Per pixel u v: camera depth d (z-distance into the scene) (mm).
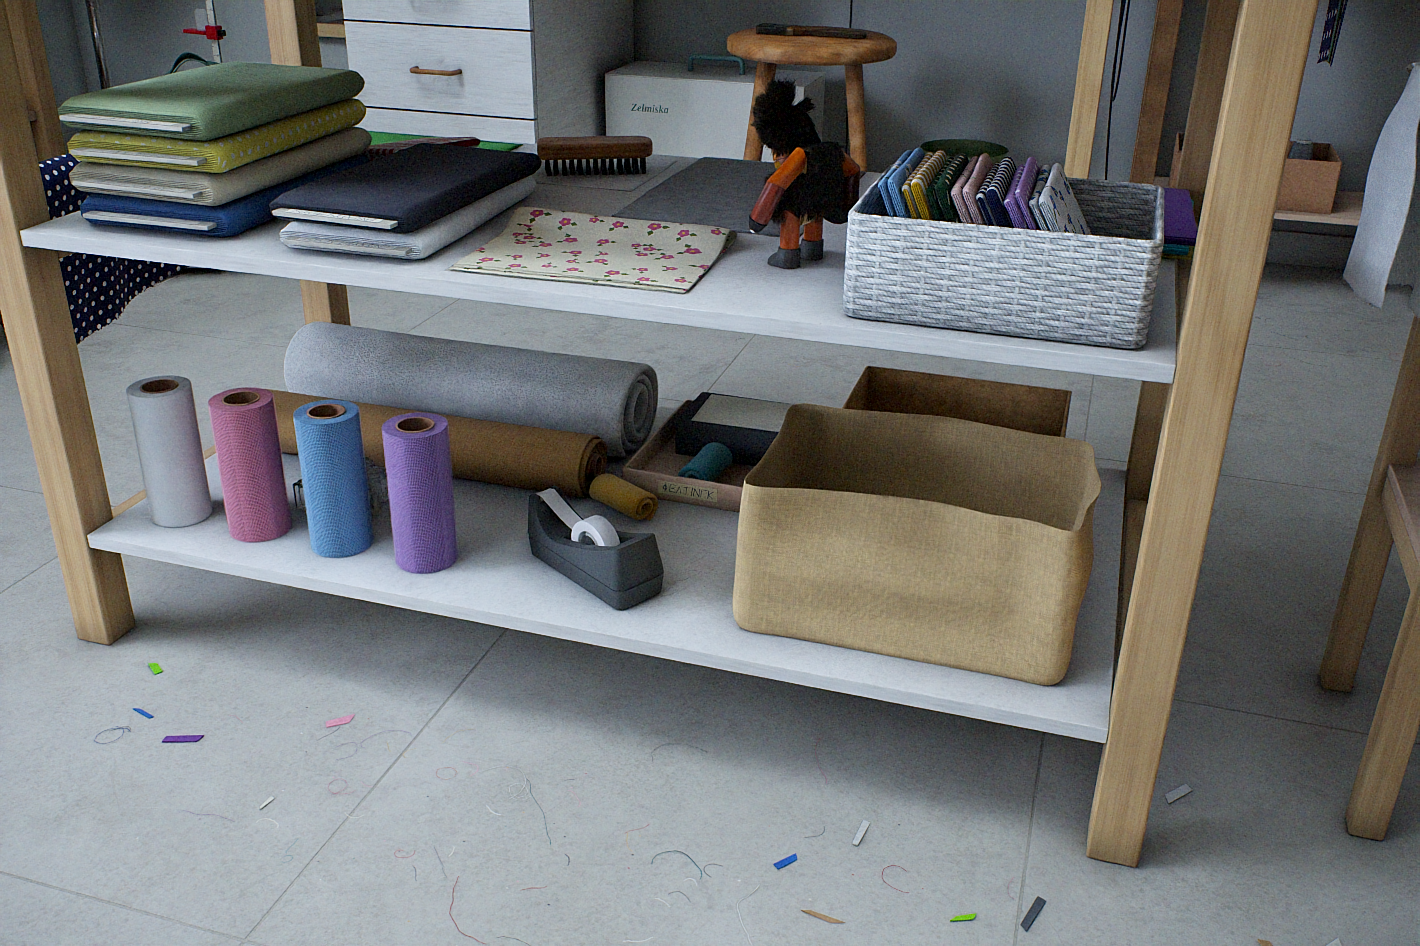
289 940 1069
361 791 1236
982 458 1330
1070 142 2345
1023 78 2853
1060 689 1159
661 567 1283
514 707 1358
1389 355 2335
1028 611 1148
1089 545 1127
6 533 1679
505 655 1444
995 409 1535
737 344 2341
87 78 3595
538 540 1339
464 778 1255
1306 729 1342
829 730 1330
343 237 1174
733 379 2190
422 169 1288
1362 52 2635
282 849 1164
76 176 1241
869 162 3033
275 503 1375
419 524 1301
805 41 2457
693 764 1278
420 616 1514
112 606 1444
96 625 1441
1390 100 2656
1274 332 2432
